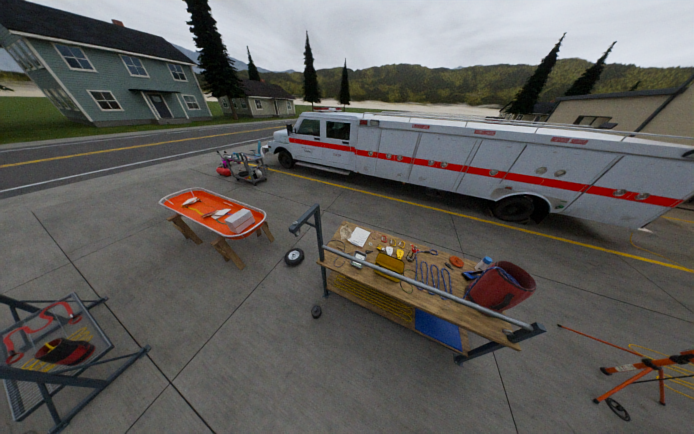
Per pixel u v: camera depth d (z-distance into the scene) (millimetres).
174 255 2438
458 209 3994
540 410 1303
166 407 1225
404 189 4837
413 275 1471
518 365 1542
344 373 1448
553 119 8310
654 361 1235
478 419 1255
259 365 1463
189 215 2347
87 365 1170
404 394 1355
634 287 2321
